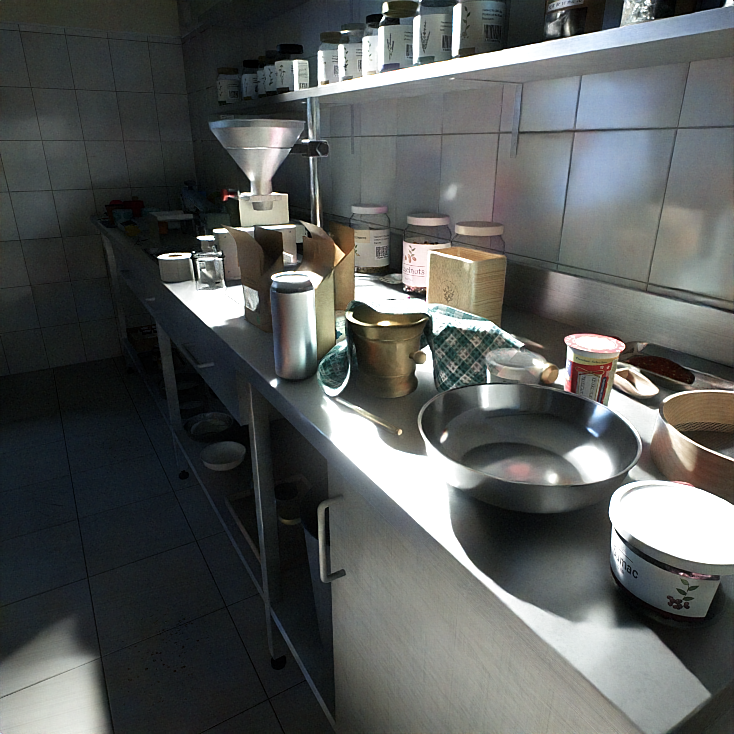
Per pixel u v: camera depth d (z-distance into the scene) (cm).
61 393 296.5
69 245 314.8
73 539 186.5
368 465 62.8
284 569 141.7
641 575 41.6
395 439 68.4
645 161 93.6
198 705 131.1
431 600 59.1
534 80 108.3
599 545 50.2
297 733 124.9
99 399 289.5
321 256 92.1
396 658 69.6
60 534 188.9
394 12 122.0
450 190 137.9
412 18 137.9
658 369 85.4
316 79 185.8
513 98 115.3
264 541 124.4
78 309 327.8
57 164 299.6
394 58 118.0
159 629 151.8
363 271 153.7
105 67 296.7
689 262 90.4
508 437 67.6
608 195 100.7
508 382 69.2
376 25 133.2
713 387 82.5
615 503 44.4
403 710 70.8
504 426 68.5
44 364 328.0
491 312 102.7
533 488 48.9
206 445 201.4
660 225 93.4
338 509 76.8
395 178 157.4
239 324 112.4
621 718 35.5
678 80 86.5
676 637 40.8
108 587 166.3
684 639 40.7
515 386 68.9
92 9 285.9
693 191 87.8
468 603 53.0
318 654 118.6
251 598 162.2
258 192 121.4
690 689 36.9
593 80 98.9
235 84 214.5
